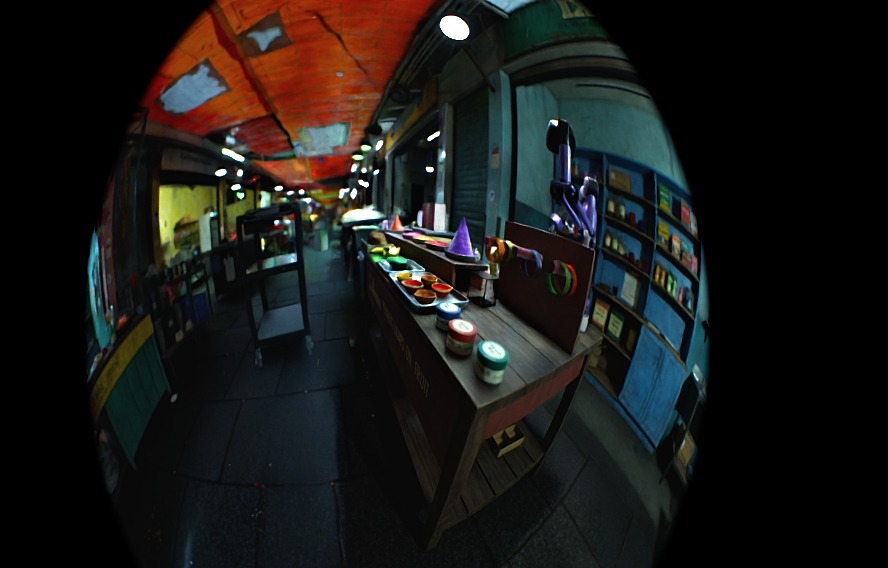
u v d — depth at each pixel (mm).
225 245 2543
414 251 1010
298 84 1588
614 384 1228
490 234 1836
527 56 695
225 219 3433
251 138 2594
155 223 1022
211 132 1555
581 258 341
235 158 2987
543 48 496
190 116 781
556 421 719
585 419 1108
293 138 3407
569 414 1183
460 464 400
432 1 599
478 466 787
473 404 296
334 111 2718
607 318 1316
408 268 881
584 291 346
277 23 496
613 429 929
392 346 942
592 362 1489
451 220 2765
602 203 1169
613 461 716
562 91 1008
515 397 323
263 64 932
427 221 1458
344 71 1641
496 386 323
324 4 525
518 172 1542
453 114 2146
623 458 682
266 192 7172
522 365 371
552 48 424
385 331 1061
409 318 557
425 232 1357
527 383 327
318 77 1601
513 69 956
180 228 3024
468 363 376
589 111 835
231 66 637
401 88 1685
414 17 833
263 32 507
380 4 657
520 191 1629
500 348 336
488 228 1850
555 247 420
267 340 1523
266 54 814
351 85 2007
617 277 1168
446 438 480
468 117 1912
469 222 2366
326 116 2794
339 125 3310
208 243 4449
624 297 1099
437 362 412
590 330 551
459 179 2407
